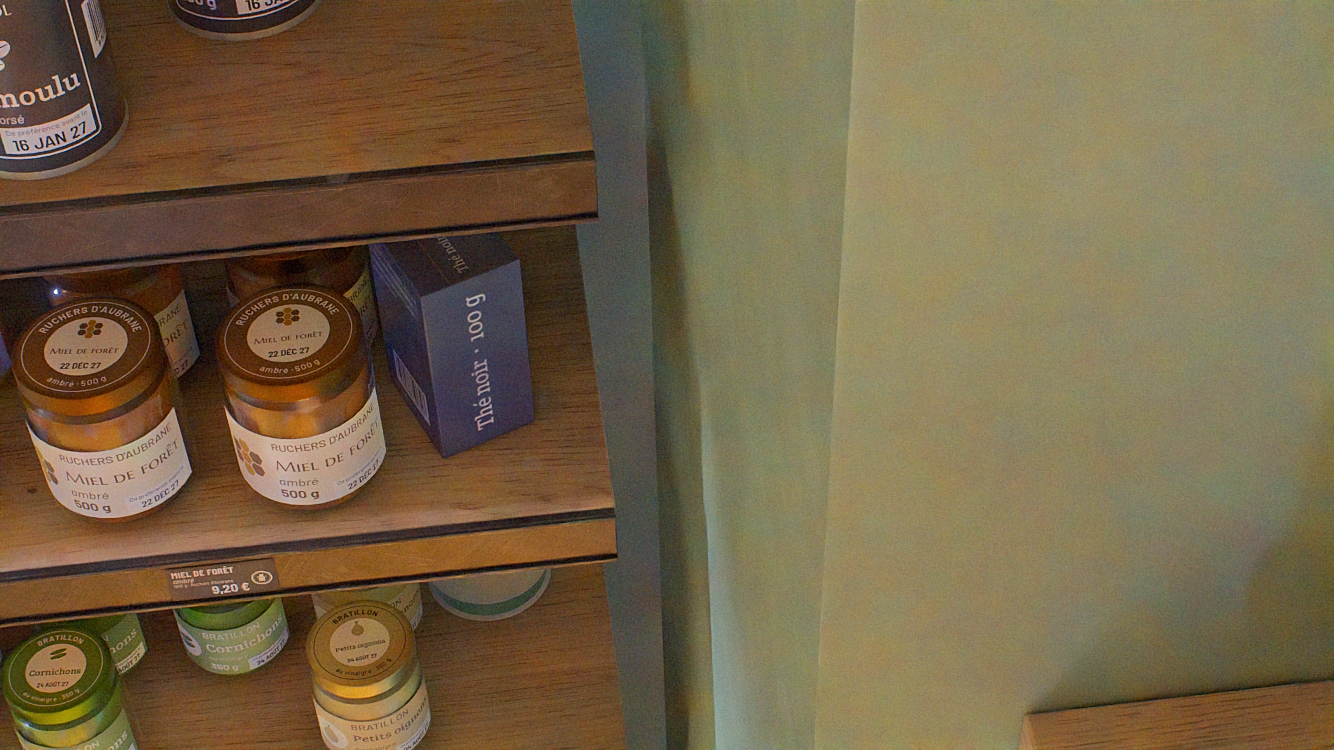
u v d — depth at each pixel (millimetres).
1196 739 778
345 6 1066
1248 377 669
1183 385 668
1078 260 622
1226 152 597
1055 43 561
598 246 1403
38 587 1150
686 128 1052
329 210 981
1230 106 585
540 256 1315
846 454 672
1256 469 703
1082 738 779
